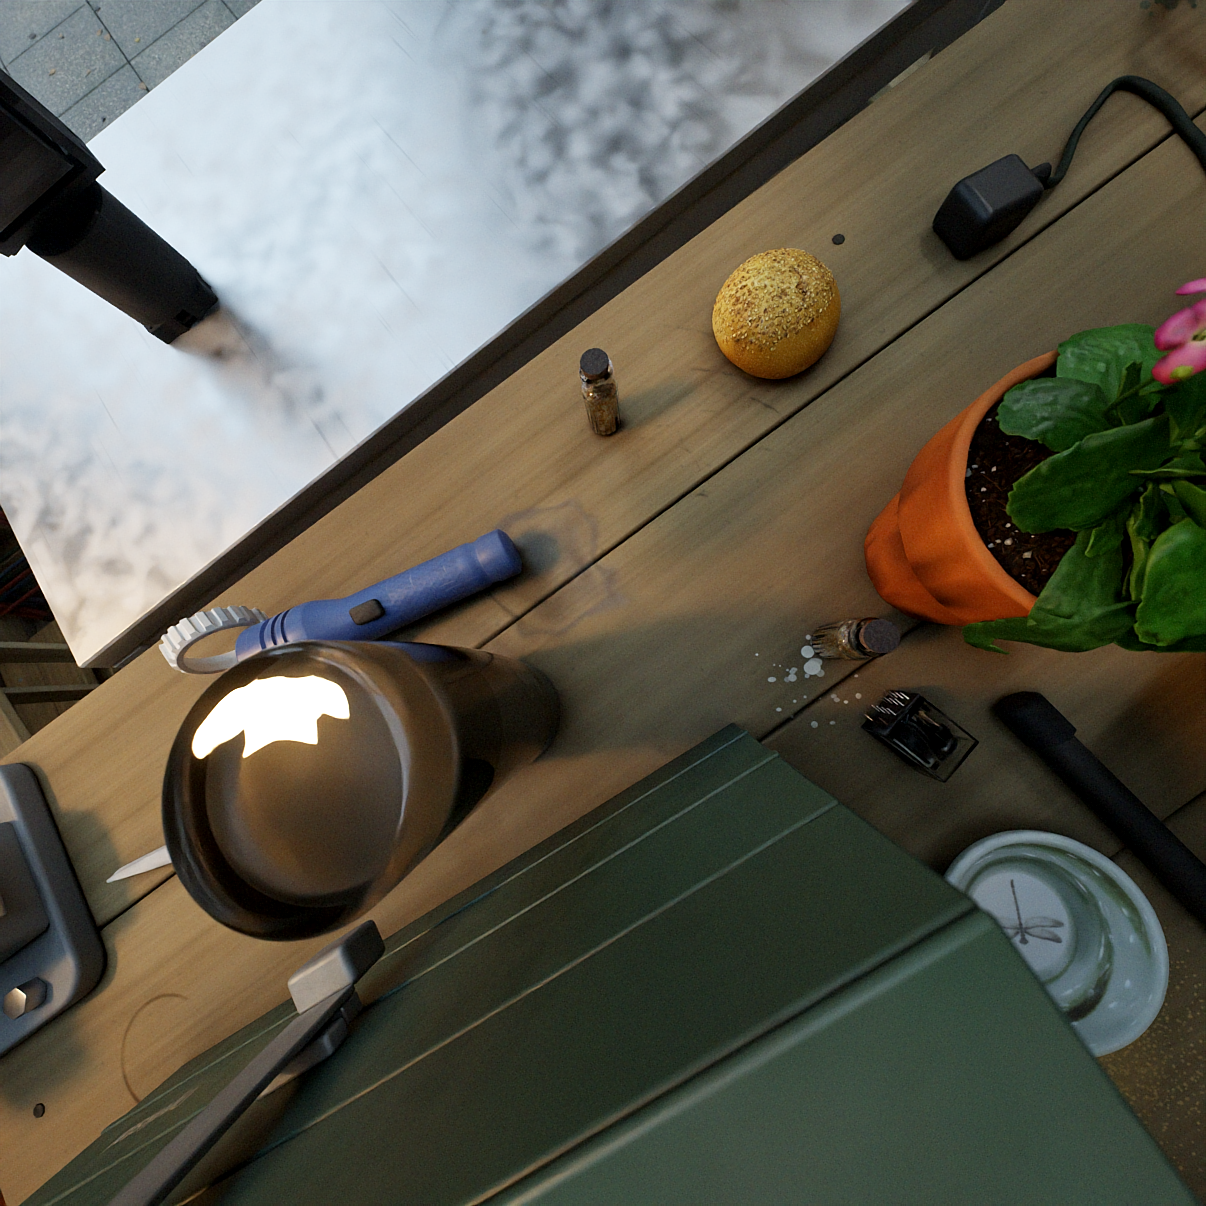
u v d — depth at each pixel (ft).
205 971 0.759
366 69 0.966
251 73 1.008
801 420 0.764
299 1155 0.287
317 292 0.899
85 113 5.329
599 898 0.383
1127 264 0.733
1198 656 0.643
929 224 0.785
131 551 0.867
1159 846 0.572
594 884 0.419
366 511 0.844
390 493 0.843
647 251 0.908
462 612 0.792
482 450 0.832
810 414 0.764
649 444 0.792
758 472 0.761
